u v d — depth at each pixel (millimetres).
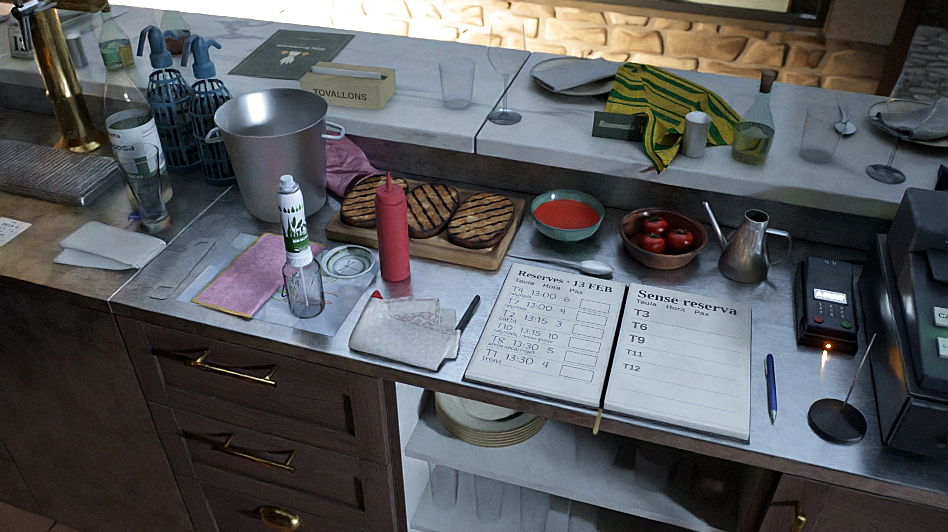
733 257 1311
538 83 1632
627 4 3331
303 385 1255
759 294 1294
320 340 1195
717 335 1185
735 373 1118
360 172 1613
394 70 1616
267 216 1450
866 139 1481
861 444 1031
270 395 1300
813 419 1056
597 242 1415
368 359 1162
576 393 1090
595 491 1242
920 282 1070
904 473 991
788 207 1398
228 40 1888
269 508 1506
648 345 1166
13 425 1657
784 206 1399
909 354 1024
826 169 1382
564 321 1217
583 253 1387
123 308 1268
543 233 1394
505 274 1335
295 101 1494
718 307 1240
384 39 1894
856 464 1003
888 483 982
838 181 1348
